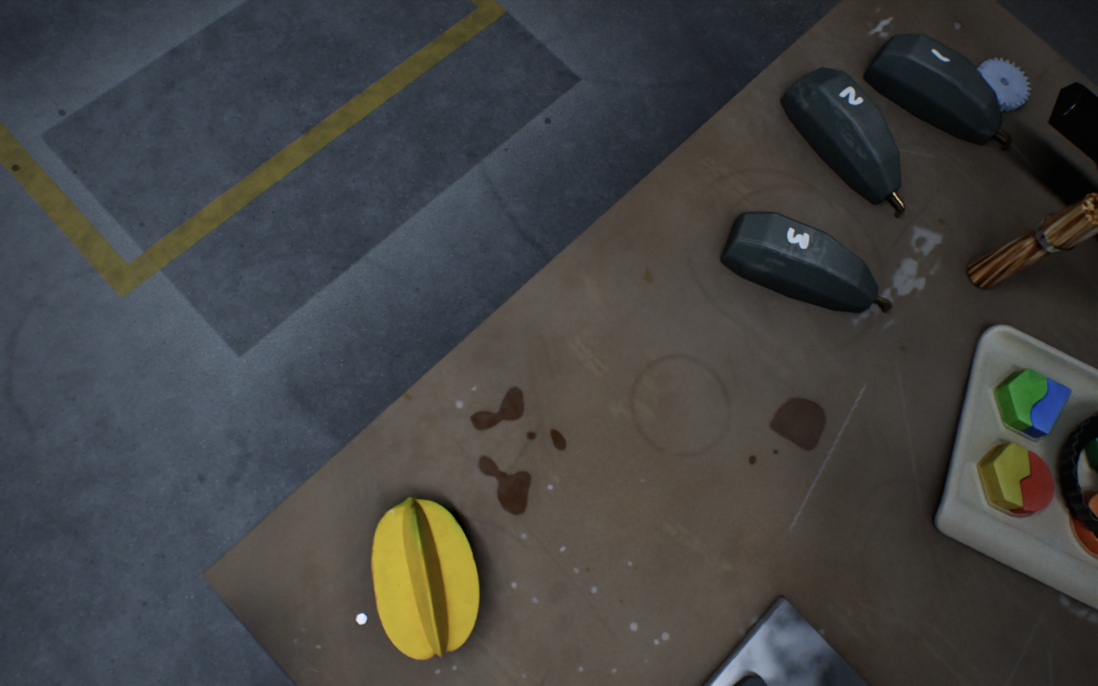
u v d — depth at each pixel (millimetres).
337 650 521
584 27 1678
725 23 1729
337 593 533
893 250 671
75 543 1245
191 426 1323
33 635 1197
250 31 1575
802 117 682
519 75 1620
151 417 1320
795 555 579
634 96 1639
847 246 667
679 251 645
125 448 1299
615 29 1686
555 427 587
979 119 690
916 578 585
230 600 523
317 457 1334
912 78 690
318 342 1395
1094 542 580
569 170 1565
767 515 586
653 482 583
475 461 572
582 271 629
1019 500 580
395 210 1492
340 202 1484
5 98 1466
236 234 1439
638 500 578
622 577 559
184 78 1524
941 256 675
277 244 1442
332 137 1524
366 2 1630
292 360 1380
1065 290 680
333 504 550
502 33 1647
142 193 1441
